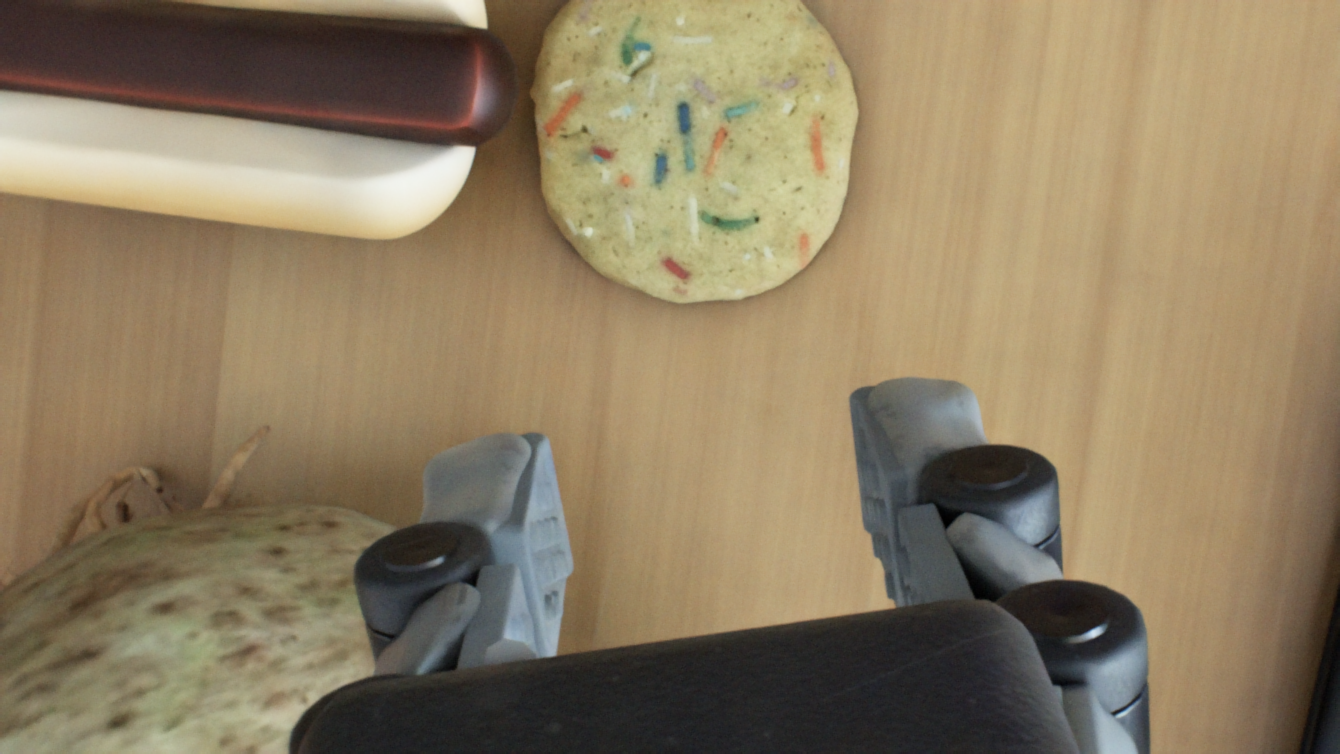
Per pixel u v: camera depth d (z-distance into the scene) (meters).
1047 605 0.126
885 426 0.162
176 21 0.308
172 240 0.352
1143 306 0.313
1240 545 0.313
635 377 0.334
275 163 0.300
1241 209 0.308
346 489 0.348
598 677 0.066
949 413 0.163
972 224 0.318
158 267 0.353
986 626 0.066
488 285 0.339
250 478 0.352
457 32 0.289
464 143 0.294
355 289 0.345
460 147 0.301
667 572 0.335
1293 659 0.312
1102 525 0.317
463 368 0.341
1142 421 0.315
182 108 0.313
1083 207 0.314
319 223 0.305
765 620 0.332
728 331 0.329
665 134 0.316
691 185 0.317
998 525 0.143
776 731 0.061
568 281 0.335
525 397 0.339
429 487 0.163
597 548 0.338
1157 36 0.309
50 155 0.311
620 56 0.317
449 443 0.343
